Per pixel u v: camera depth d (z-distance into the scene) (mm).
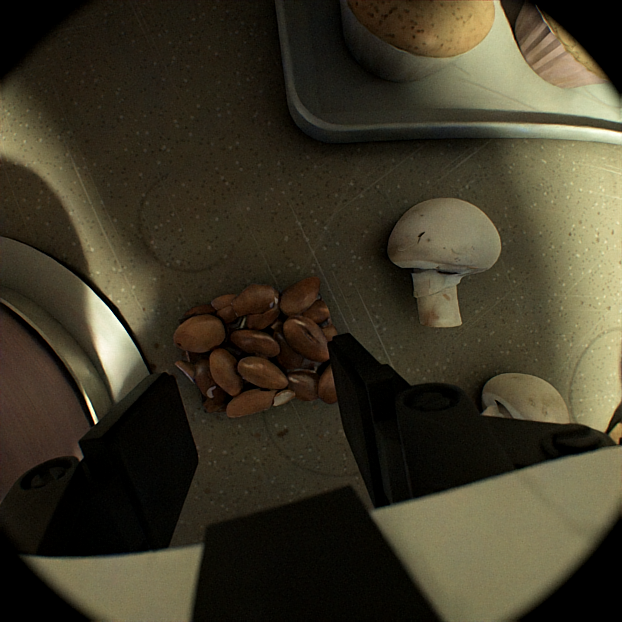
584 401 172
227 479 156
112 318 142
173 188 143
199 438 153
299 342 134
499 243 118
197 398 152
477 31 109
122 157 140
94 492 53
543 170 159
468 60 146
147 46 137
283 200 148
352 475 162
